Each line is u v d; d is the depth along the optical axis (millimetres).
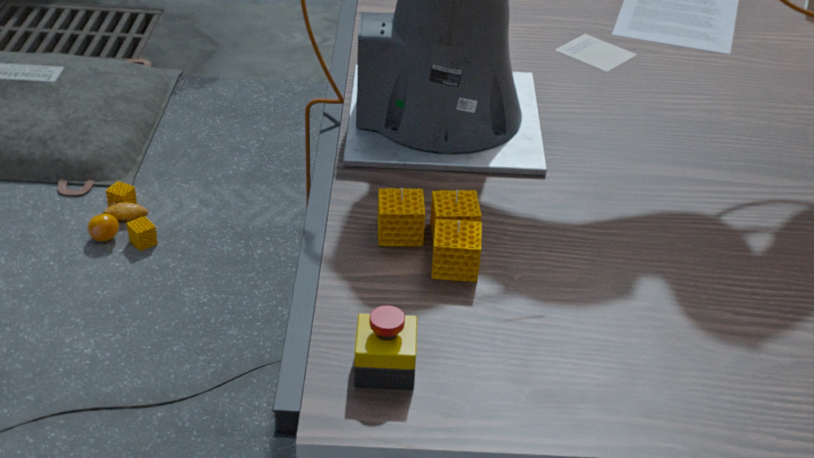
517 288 1380
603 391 1237
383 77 1612
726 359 1290
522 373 1256
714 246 1471
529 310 1347
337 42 1921
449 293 1367
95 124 3225
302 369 1250
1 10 4006
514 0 2087
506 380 1245
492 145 1623
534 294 1372
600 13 2055
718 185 1592
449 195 1450
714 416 1213
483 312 1340
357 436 1167
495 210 1518
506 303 1356
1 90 3296
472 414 1200
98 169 3124
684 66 1893
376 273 1393
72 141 3161
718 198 1565
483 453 1158
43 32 3888
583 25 2010
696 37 1987
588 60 1896
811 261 1452
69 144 3150
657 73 1868
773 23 2048
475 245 1362
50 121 3199
